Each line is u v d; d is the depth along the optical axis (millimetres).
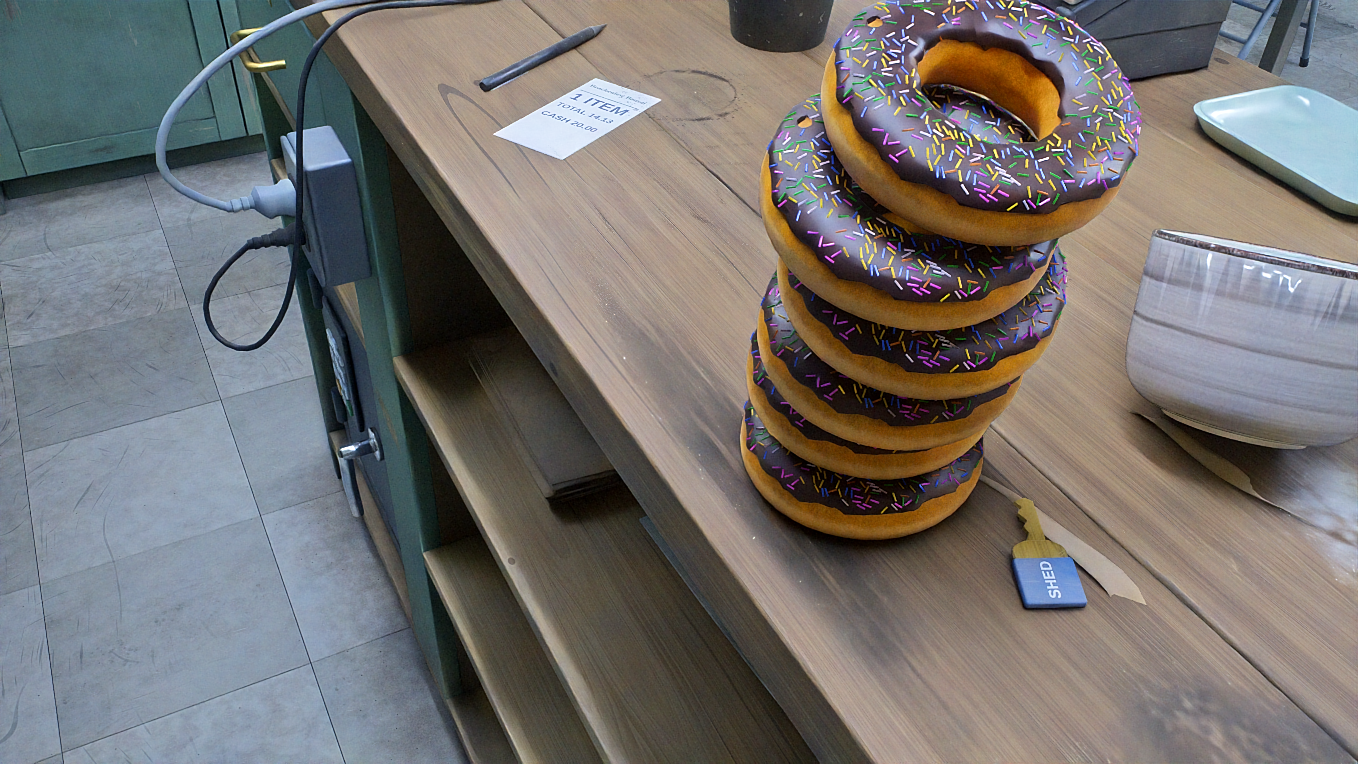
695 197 695
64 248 2290
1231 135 749
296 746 1434
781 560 468
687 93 808
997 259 369
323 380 1683
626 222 670
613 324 591
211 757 1418
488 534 882
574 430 941
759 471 480
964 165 346
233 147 2589
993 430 536
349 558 1679
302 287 1579
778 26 854
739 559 468
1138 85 845
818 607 449
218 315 2132
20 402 1923
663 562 865
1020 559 463
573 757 1028
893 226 374
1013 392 429
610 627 816
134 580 1633
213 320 2120
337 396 1620
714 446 519
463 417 987
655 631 814
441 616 1285
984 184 344
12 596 1603
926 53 379
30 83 2270
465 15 906
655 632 814
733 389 553
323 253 984
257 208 961
